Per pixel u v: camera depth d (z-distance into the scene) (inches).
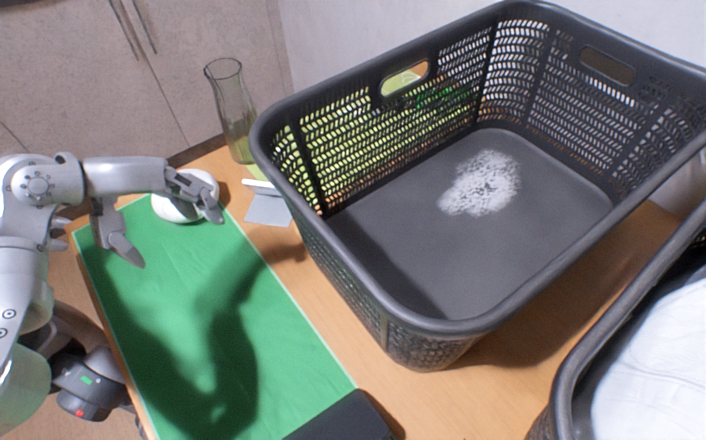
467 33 27.16
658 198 30.76
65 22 48.64
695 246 25.96
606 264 26.99
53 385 25.90
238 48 64.98
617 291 25.76
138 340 24.90
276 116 21.69
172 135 67.37
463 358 23.59
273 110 21.49
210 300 26.38
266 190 29.95
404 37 44.86
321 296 26.28
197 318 25.66
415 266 27.14
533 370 23.03
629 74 27.92
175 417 22.14
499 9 27.69
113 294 26.90
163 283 27.28
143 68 57.91
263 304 26.05
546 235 28.31
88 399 25.33
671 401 15.85
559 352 23.59
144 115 62.34
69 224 30.73
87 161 15.90
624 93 25.99
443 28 25.81
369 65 23.79
